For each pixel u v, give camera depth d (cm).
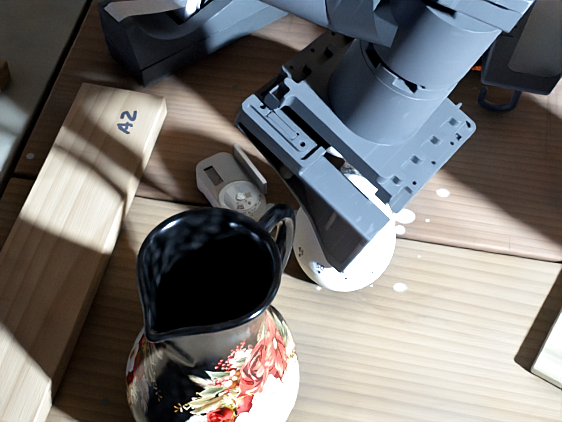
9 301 61.2
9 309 60.8
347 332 62.8
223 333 46.8
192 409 51.2
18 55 78.1
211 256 51.9
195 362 49.1
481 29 45.9
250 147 72.7
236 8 77.2
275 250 48.9
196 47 76.7
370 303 64.3
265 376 52.2
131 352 55.2
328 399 59.7
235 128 73.9
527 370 61.5
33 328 60.0
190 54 76.9
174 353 49.4
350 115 52.6
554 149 73.7
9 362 58.5
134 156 69.3
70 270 62.9
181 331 45.7
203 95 76.0
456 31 45.6
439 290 65.2
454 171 71.9
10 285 62.0
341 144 53.0
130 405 54.2
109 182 67.7
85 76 76.8
